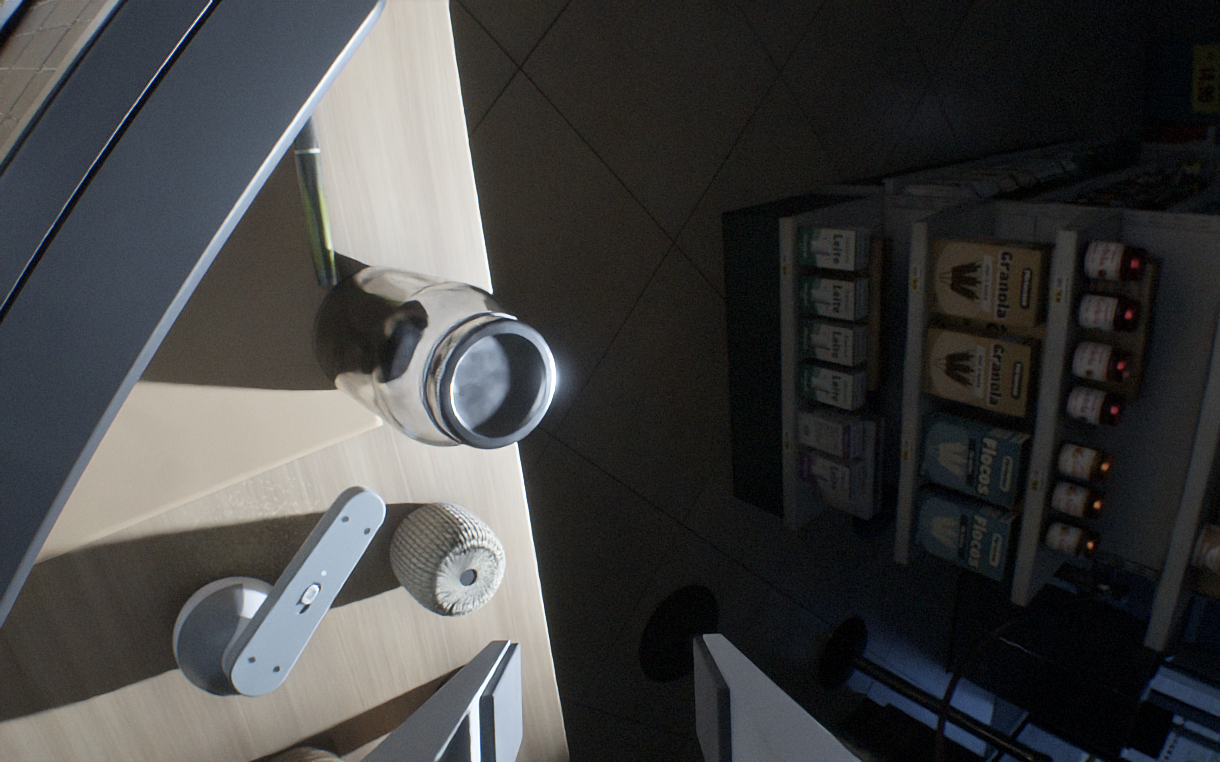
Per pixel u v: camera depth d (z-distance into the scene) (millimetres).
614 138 1660
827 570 2723
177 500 446
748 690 101
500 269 1550
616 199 1703
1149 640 1434
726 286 1997
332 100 453
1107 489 1681
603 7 1561
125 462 422
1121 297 1327
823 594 2747
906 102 2371
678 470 2059
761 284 1893
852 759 74
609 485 1900
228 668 408
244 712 504
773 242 1819
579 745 2062
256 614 421
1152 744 3023
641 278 1808
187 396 437
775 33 1911
